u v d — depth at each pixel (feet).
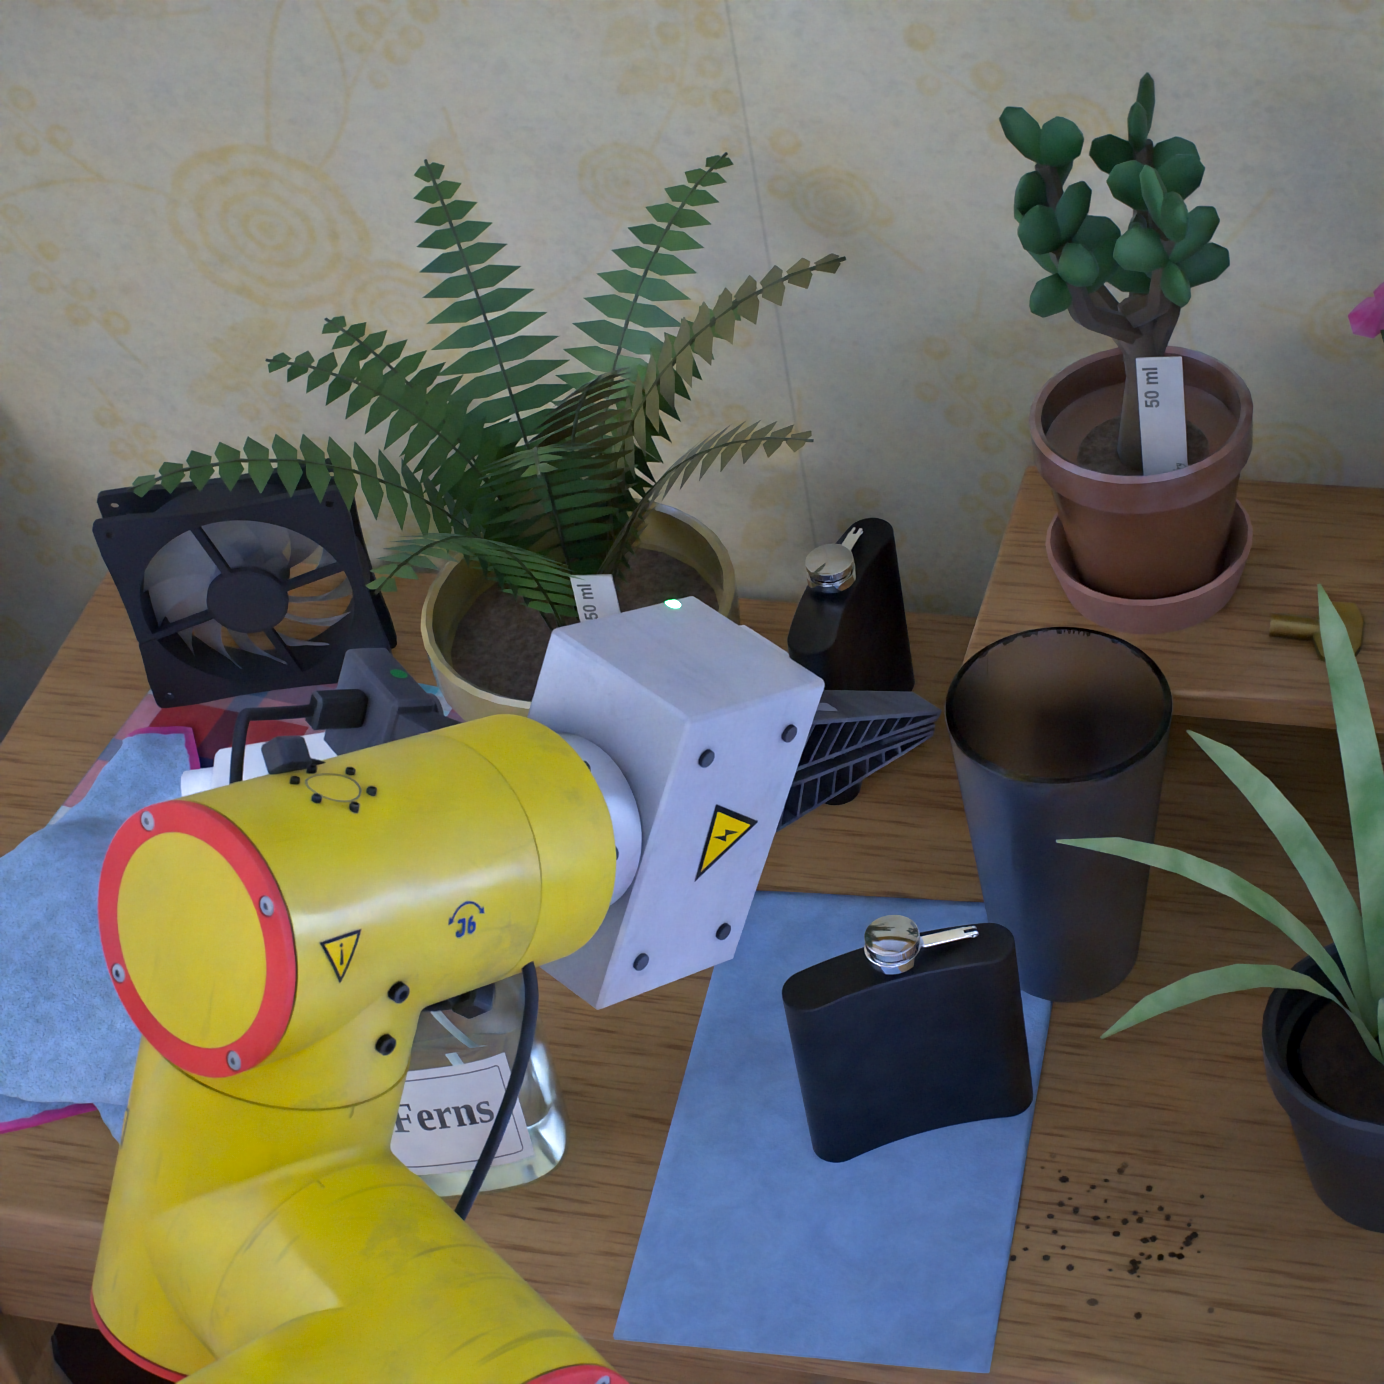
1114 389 4.303
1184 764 4.599
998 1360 3.886
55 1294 4.618
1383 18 4.052
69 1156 4.354
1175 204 3.765
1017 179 4.389
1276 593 4.309
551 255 4.722
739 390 4.808
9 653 5.753
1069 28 4.193
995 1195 4.064
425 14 4.472
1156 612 4.237
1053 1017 4.279
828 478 4.885
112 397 5.203
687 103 4.454
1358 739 3.777
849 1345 3.924
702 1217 4.105
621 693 3.155
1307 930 3.742
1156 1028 4.239
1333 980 3.751
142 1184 2.969
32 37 4.704
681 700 3.135
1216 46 4.150
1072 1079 4.195
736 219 4.576
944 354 4.646
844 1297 3.979
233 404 5.135
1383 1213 3.895
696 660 3.228
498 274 4.388
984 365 4.640
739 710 3.166
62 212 4.939
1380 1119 3.792
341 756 2.981
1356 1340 3.831
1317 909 4.354
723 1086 4.264
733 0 4.310
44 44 4.708
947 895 4.475
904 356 4.670
